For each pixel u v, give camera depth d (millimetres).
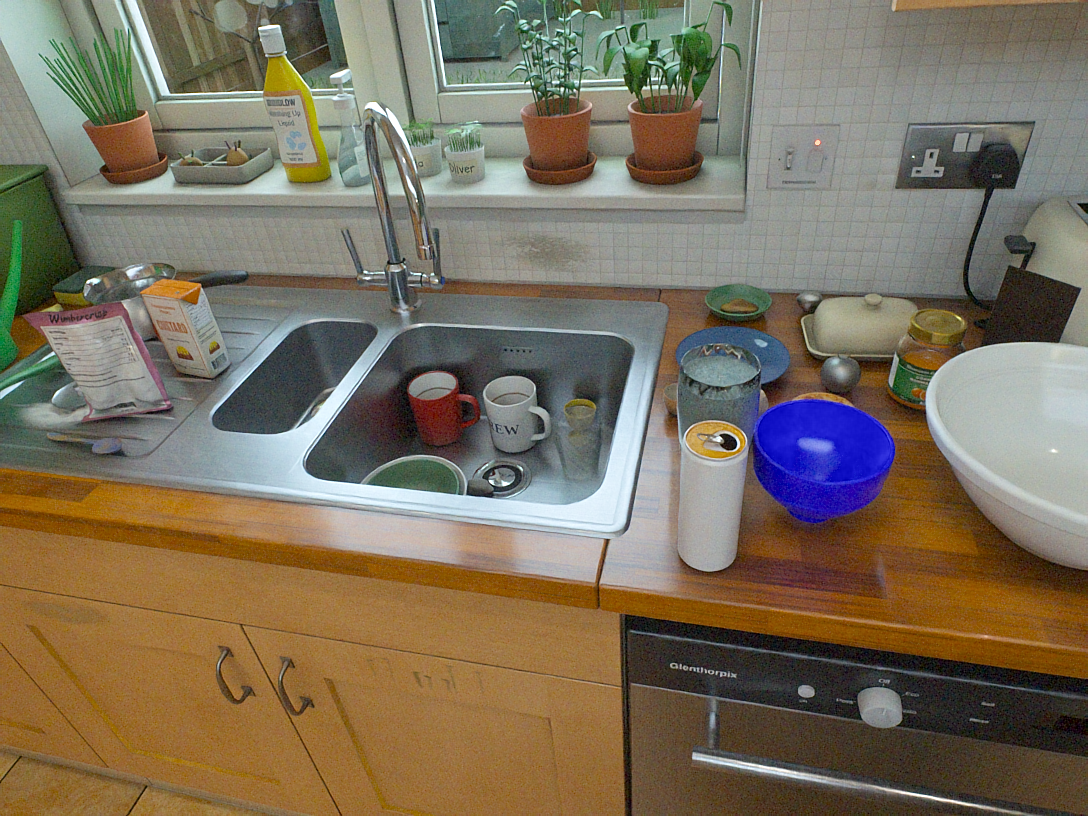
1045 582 660
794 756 839
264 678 1015
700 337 1009
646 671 800
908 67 911
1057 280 753
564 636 790
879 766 812
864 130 966
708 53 986
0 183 1215
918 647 647
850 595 666
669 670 789
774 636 746
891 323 934
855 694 740
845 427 753
